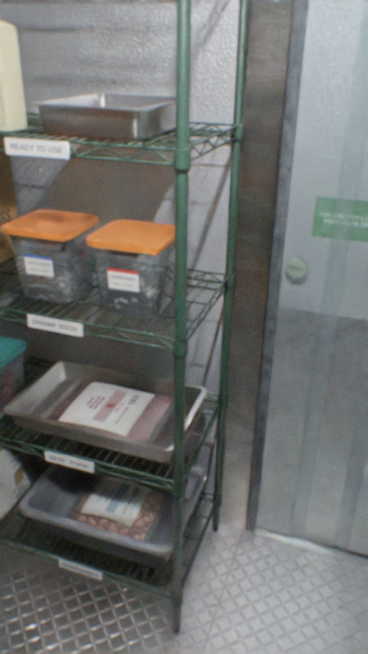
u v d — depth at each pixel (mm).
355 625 1715
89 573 1697
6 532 2022
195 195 1558
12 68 1181
